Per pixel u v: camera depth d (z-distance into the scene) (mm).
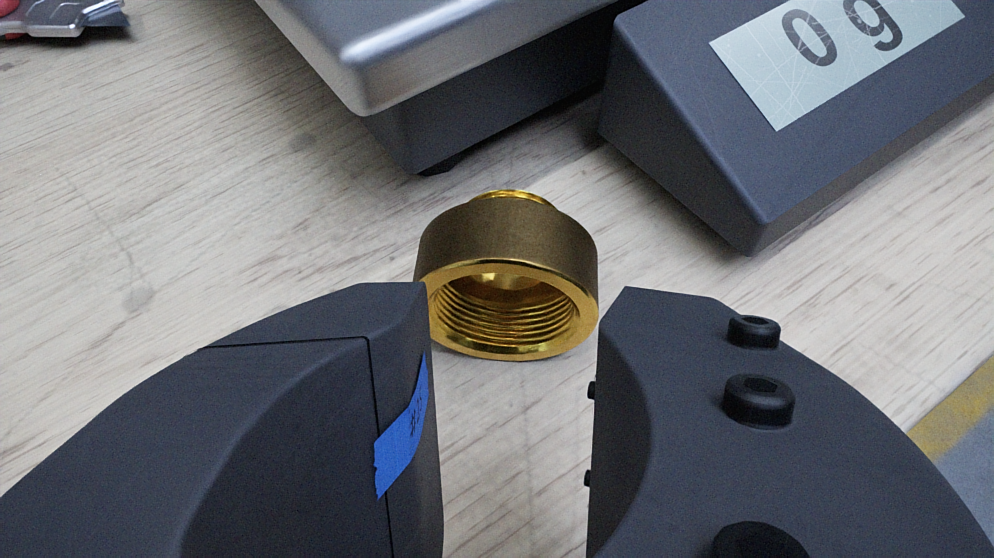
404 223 232
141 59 298
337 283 218
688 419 57
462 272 159
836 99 206
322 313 89
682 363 69
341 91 166
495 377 195
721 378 65
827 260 214
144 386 65
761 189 191
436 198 239
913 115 210
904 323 199
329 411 72
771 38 208
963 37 225
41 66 298
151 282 222
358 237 229
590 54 238
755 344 74
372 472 84
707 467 50
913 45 219
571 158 248
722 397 61
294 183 247
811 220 225
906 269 211
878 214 225
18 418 194
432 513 115
